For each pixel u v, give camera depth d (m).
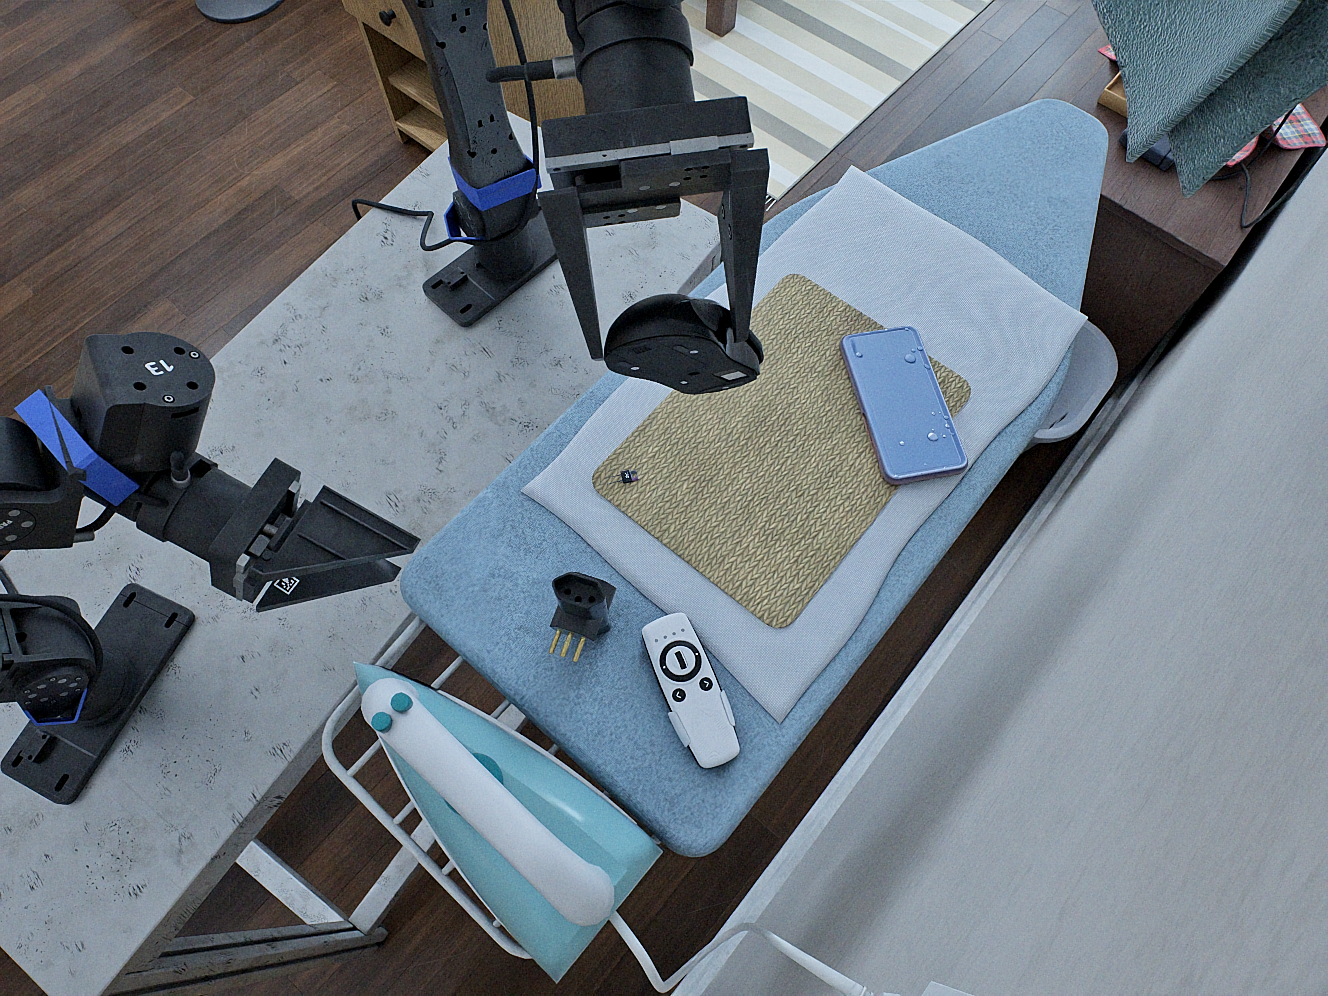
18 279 1.923
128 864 0.682
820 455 0.745
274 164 2.079
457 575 0.698
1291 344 0.738
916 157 0.906
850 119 2.152
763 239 0.854
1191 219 1.425
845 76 2.222
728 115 0.401
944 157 0.906
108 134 2.125
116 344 0.482
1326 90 1.574
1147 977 0.285
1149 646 0.531
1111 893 0.351
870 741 1.471
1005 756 0.661
